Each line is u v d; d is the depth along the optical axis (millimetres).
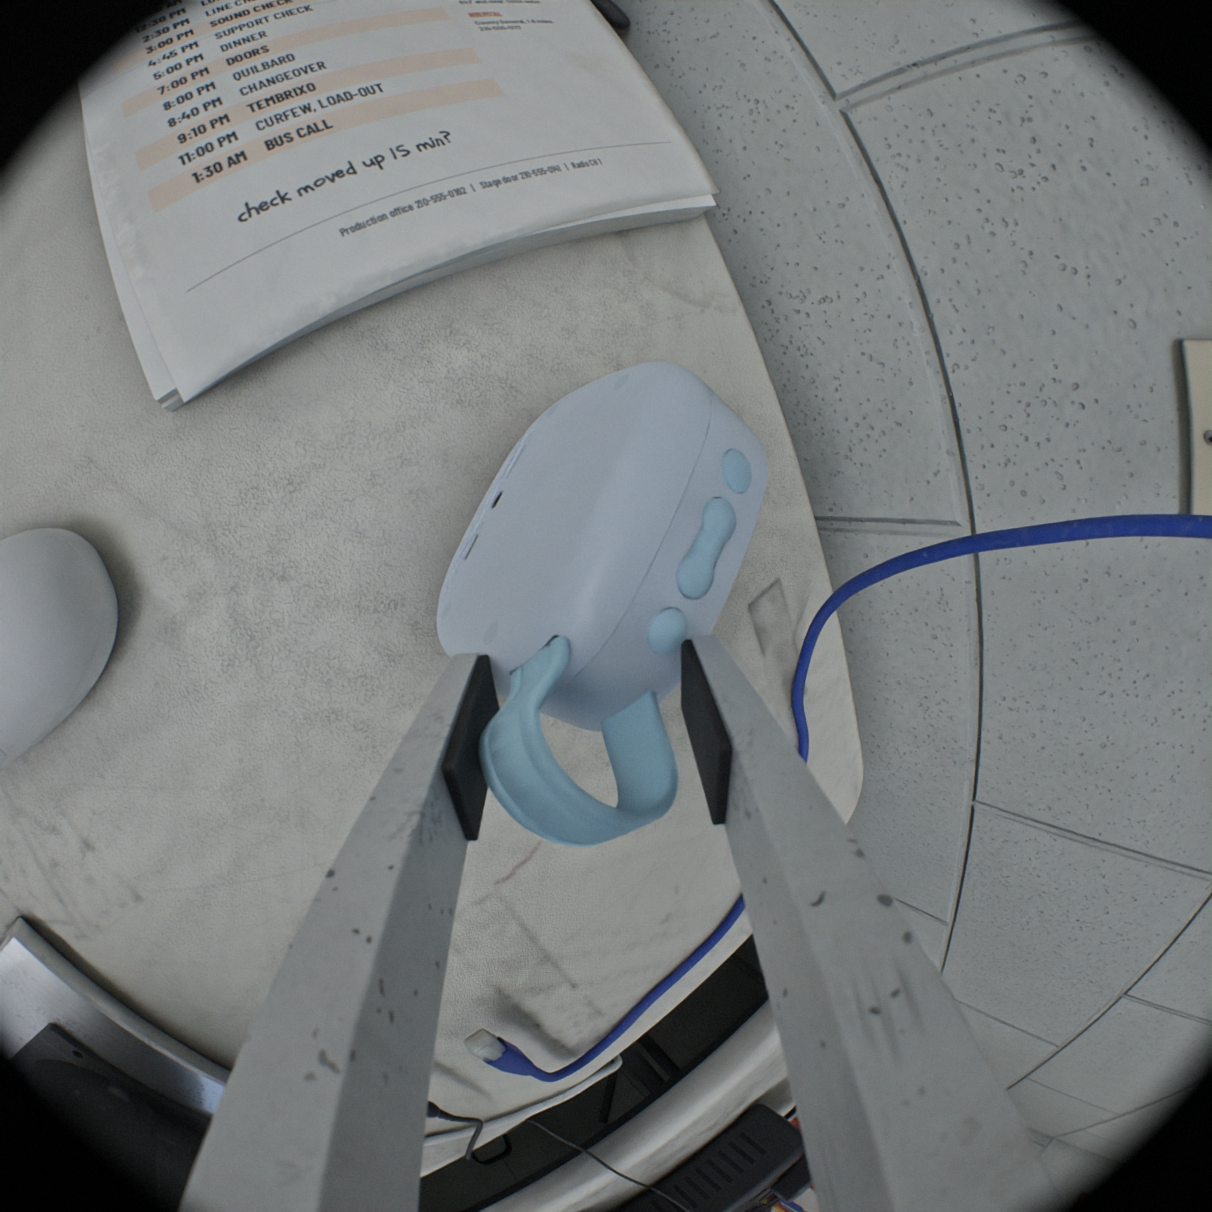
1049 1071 303
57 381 75
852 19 91
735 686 79
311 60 77
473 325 146
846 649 319
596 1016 218
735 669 84
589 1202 265
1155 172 53
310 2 65
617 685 96
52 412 77
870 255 169
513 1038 191
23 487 75
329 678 138
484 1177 695
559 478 111
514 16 107
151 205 69
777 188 177
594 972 212
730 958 1131
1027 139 85
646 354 183
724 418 100
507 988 186
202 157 73
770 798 56
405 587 148
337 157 96
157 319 82
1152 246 73
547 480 116
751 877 59
